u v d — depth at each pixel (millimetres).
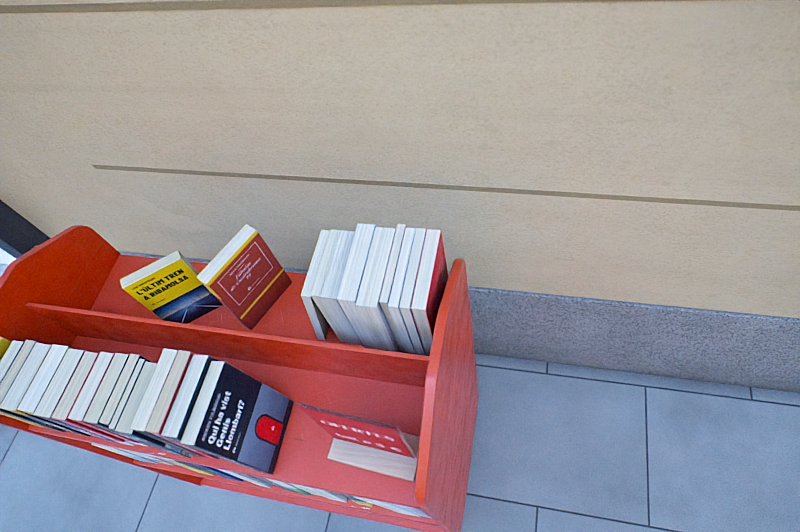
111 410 789
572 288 1296
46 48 924
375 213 1177
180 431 743
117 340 1050
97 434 884
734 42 675
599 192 974
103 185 1299
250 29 804
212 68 890
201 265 1128
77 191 1351
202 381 784
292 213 1243
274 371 977
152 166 1184
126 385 807
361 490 847
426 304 767
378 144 977
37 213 1510
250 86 910
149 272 913
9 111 1107
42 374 839
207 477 1233
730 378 1553
